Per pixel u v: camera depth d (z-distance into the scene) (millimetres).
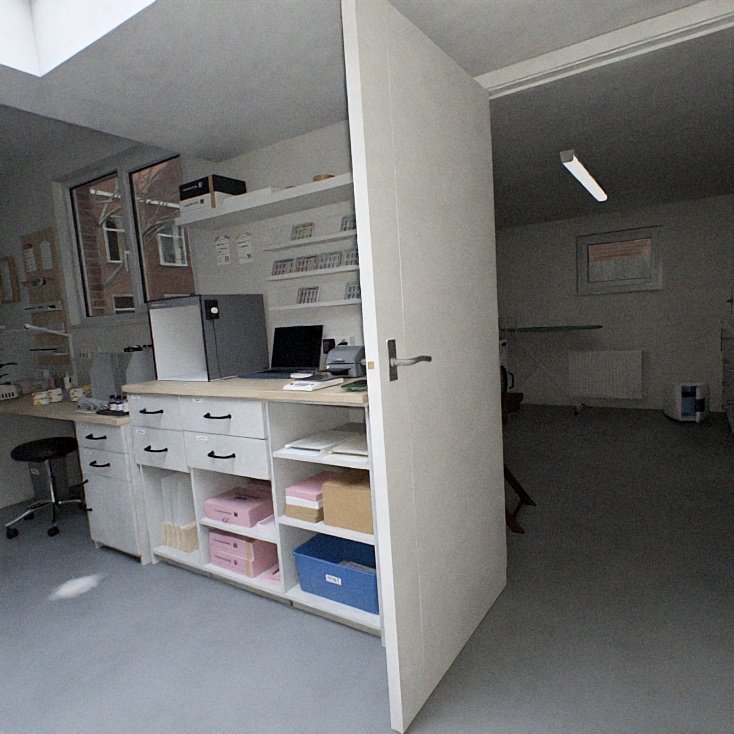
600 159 3098
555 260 5406
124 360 3090
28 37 1617
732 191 4411
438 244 1520
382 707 1485
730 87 2127
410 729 1400
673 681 1507
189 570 2397
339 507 1813
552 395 5623
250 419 1933
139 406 2330
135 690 1625
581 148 2845
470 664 1638
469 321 1724
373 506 1692
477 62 1756
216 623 1958
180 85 1775
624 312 5115
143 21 1391
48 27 1585
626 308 5100
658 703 1430
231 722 1468
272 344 2623
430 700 1499
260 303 2535
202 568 2272
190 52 1565
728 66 1925
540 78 1772
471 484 1757
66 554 2664
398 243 1325
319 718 1460
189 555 2385
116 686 1649
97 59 1568
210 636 1879
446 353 1576
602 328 5248
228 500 2235
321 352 2452
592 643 1698
